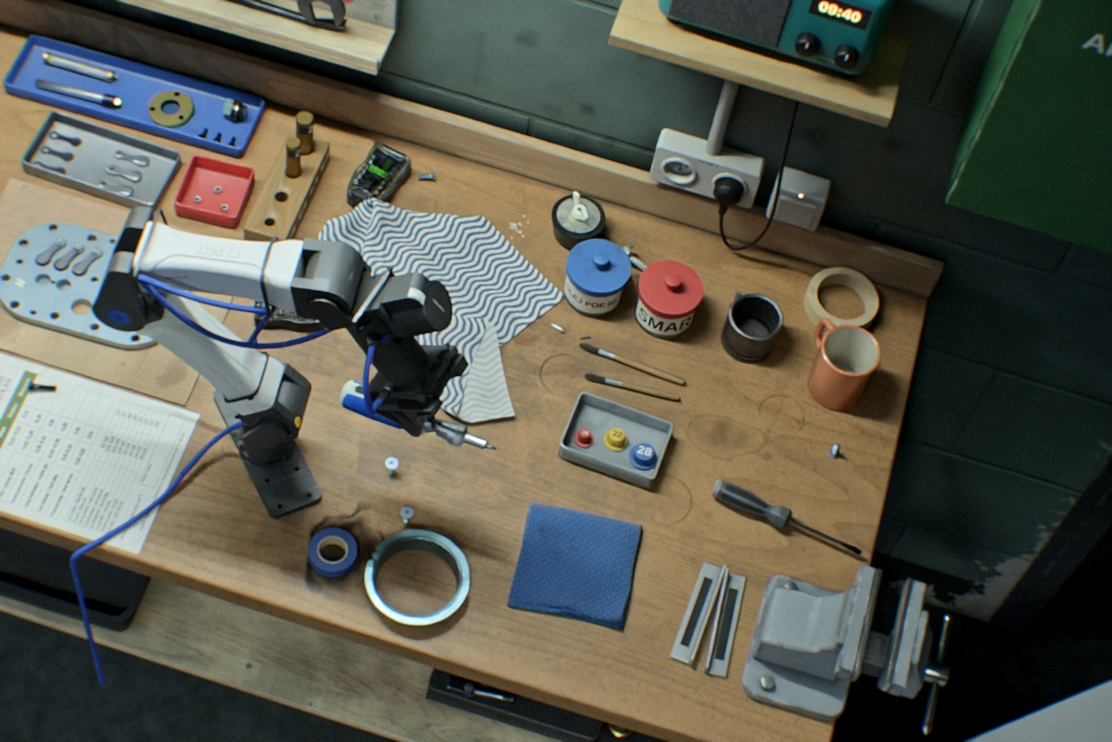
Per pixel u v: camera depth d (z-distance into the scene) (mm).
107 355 2442
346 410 2440
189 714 3140
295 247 2047
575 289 2518
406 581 2323
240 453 2386
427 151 2673
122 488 2348
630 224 2643
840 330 2481
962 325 2698
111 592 3022
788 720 2278
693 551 2385
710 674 2299
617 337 2542
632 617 2329
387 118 2646
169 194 2589
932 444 2968
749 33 2155
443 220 2593
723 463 2457
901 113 2380
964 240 2545
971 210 2265
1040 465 2929
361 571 2324
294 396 2281
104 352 2444
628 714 2262
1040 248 2512
